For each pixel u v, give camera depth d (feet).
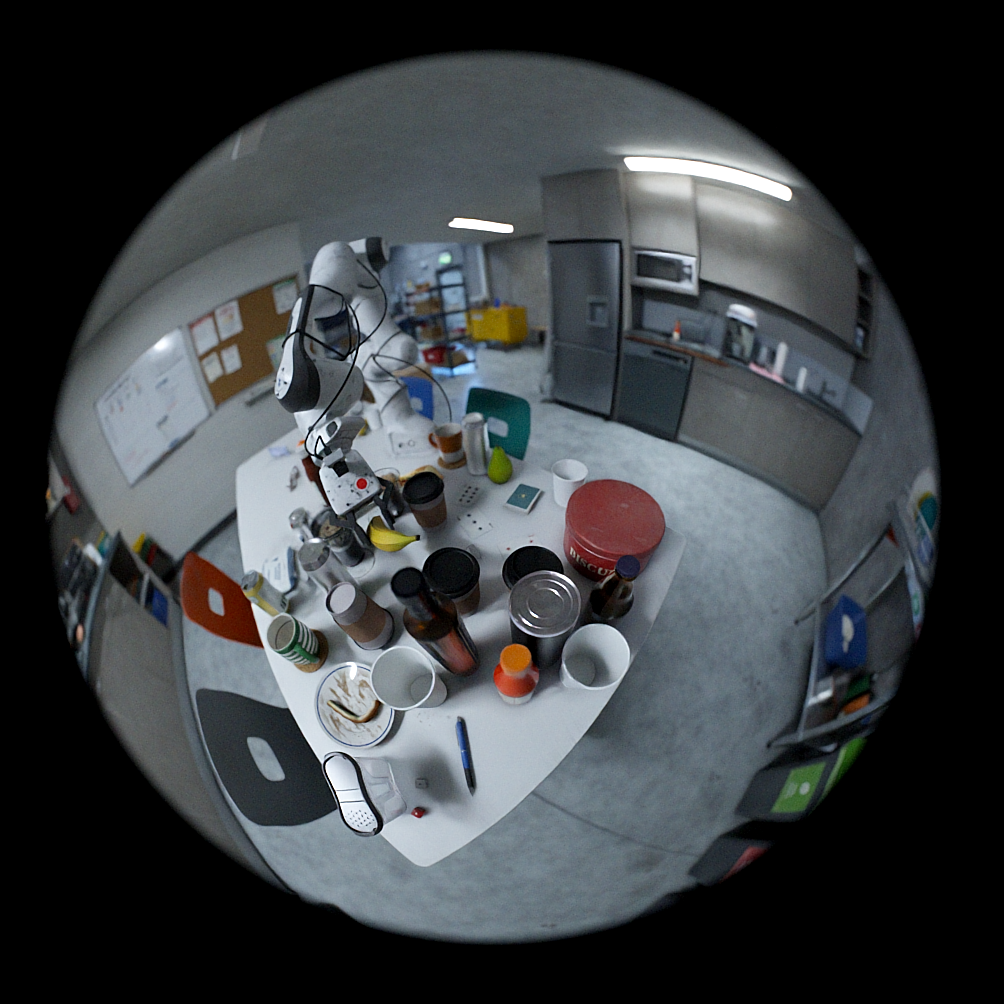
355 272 1.288
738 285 3.451
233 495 5.986
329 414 1.465
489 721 1.075
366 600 1.318
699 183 1.972
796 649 2.157
